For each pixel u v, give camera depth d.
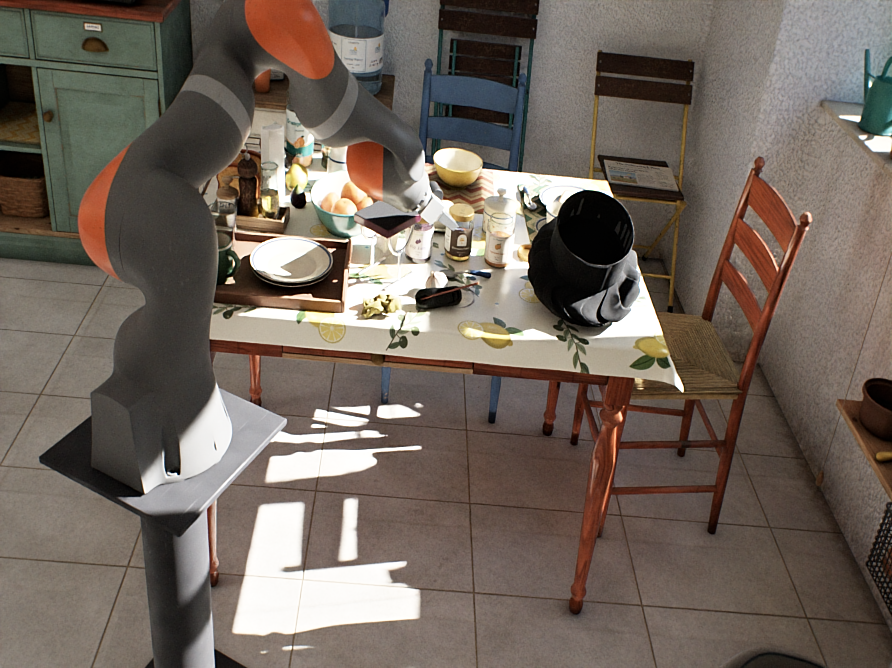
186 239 1.441
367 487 2.831
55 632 2.302
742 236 2.687
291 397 3.154
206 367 1.611
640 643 2.449
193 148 1.536
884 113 2.861
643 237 4.206
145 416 1.539
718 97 3.615
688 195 3.923
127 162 1.482
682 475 3.022
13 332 3.302
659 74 3.745
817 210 3.180
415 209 2.042
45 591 2.400
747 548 2.777
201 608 1.839
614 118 3.956
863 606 2.633
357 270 2.228
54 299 3.498
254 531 2.640
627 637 2.461
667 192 3.624
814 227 3.196
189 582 1.785
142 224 1.422
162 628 1.828
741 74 3.374
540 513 2.813
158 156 1.507
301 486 2.807
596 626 2.481
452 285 2.214
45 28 3.313
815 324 3.145
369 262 2.265
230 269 2.095
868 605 2.638
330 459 2.918
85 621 2.337
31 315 3.398
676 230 3.812
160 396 1.551
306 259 2.197
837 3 3.005
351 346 2.058
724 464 2.689
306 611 2.428
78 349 3.258
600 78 3.737
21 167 3.901
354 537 2.658
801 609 2.601
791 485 3.034
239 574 2.508
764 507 2.934
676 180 4.082
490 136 3.132
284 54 1.646
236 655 2.298
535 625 2.464
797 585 2.674
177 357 1.534
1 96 3.813
